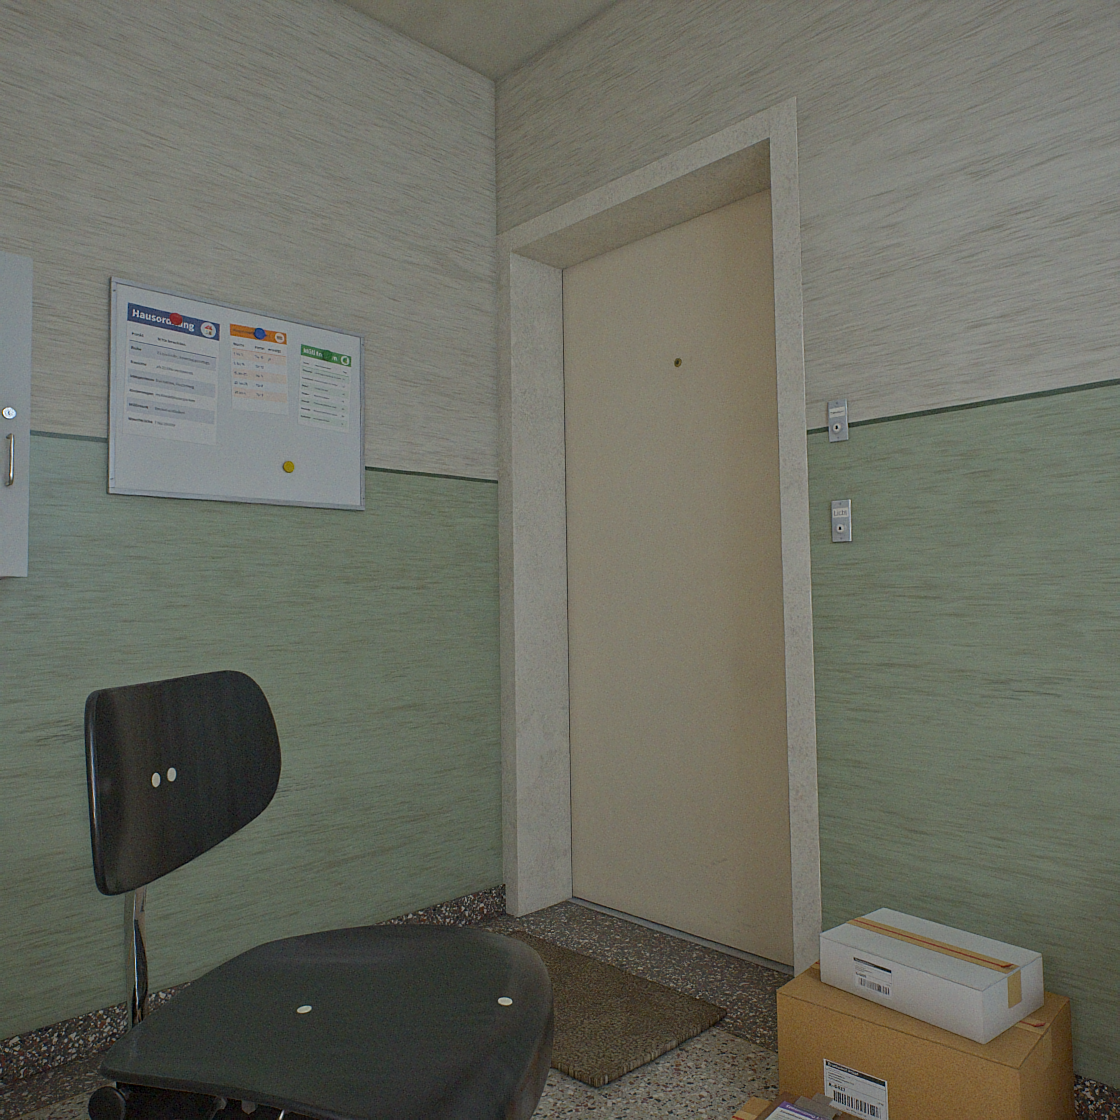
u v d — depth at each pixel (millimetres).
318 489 2294
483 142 2770
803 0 2022
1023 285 1668
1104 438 1565
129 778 928
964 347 1743
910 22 1840
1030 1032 1407
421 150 2598
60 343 1895
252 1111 926
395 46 2551
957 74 1767
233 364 2150
